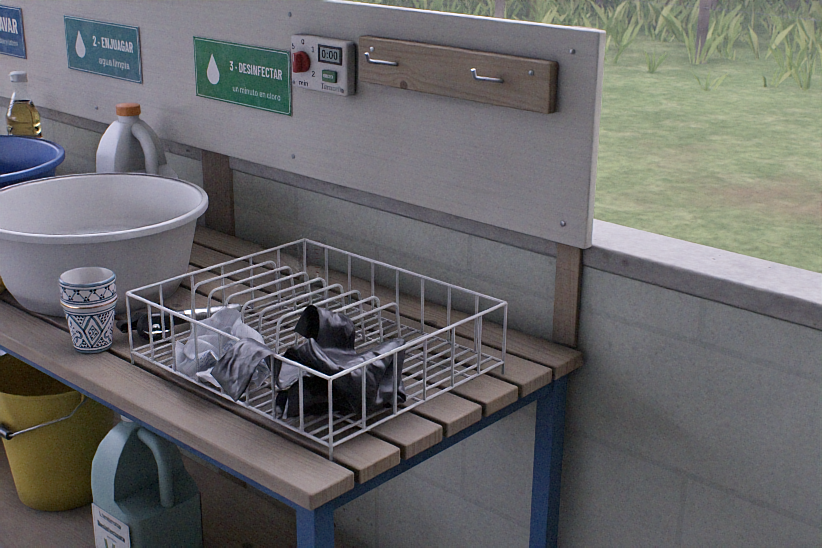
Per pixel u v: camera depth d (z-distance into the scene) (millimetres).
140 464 1947
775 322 1421
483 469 1840
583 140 1514
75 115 2367
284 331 1634
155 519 1916
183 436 1390
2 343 1670
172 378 1524
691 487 1569
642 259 1529
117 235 1641
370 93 1763
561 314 1636
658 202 5159
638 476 1628
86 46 2268
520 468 1783
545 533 1694
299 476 1280
